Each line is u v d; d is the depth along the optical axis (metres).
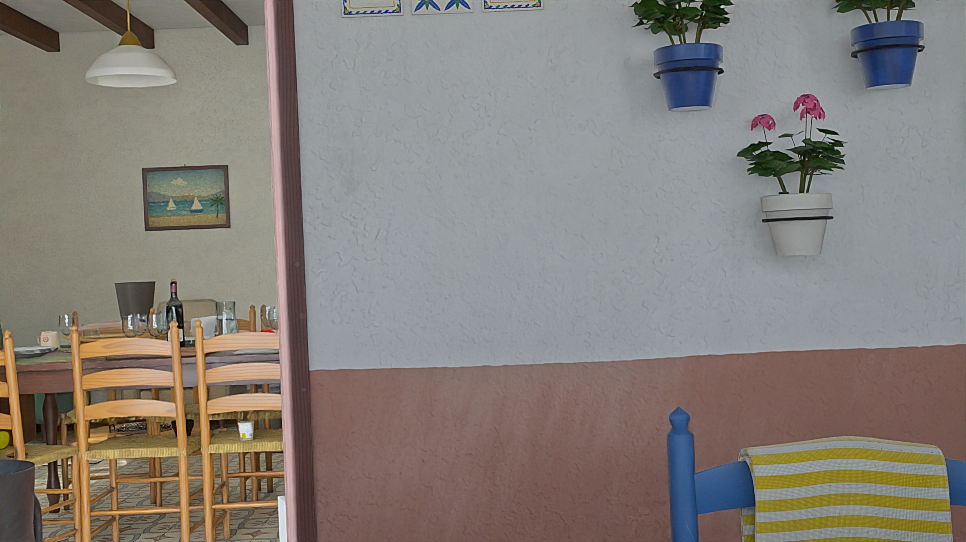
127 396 8.213
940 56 2.963
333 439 2.978
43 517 5.605
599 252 2.971
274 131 2.954
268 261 8.894
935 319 2.972
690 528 1.473
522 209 2.970
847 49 2.963
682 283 2.972
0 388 4.418
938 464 1.454
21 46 8.875
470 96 2.966
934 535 1.444
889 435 2.976
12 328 8.903
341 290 2.973
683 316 2.973
